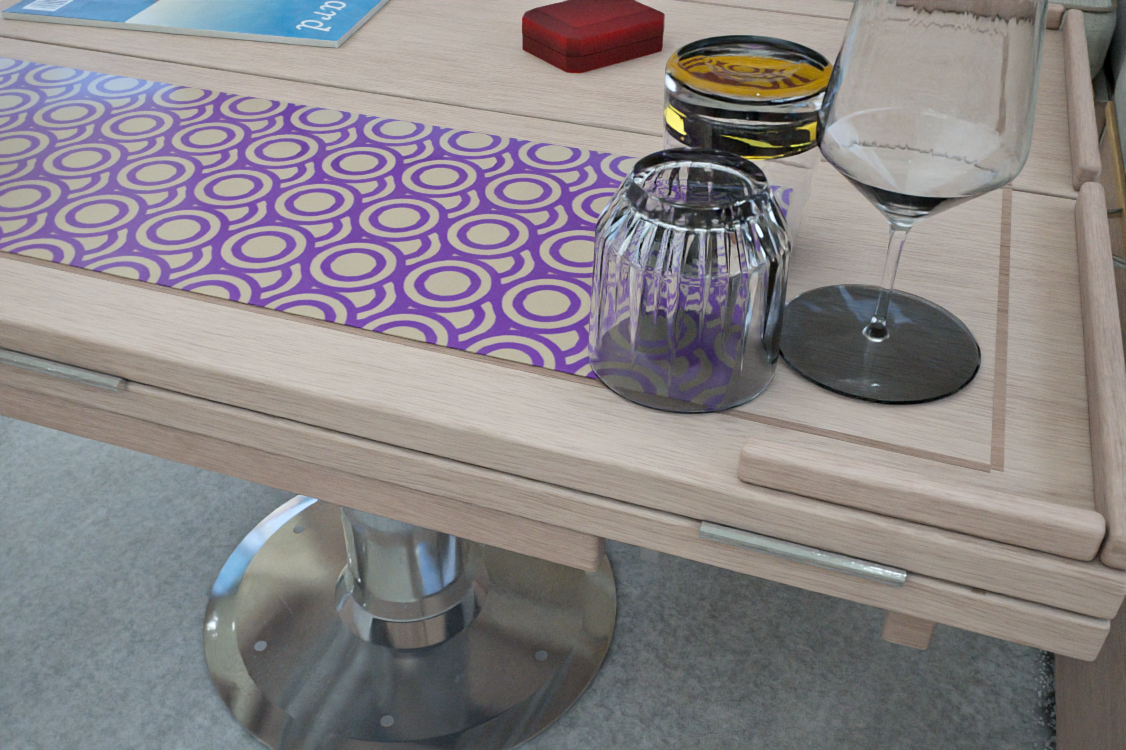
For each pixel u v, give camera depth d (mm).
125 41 805
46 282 534
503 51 794
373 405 460
